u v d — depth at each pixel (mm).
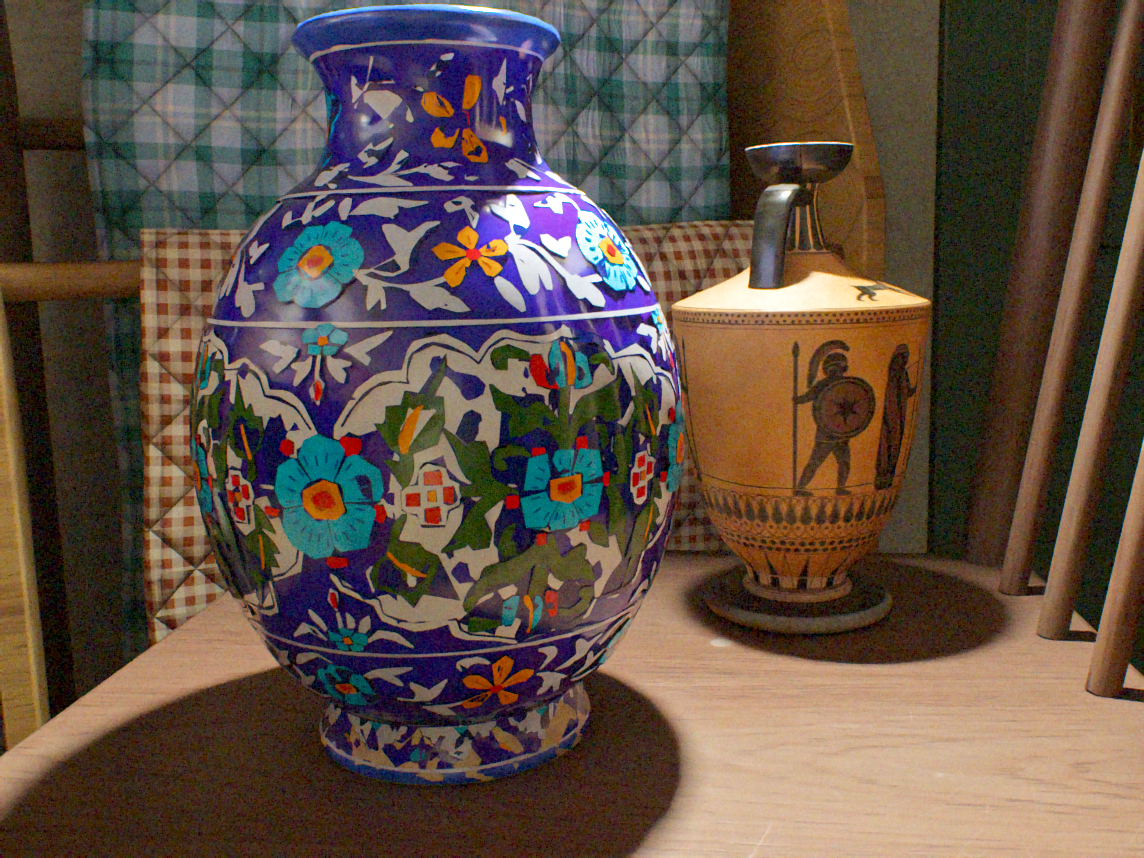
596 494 331
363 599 322
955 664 457
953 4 1136
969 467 1225
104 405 892
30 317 745
